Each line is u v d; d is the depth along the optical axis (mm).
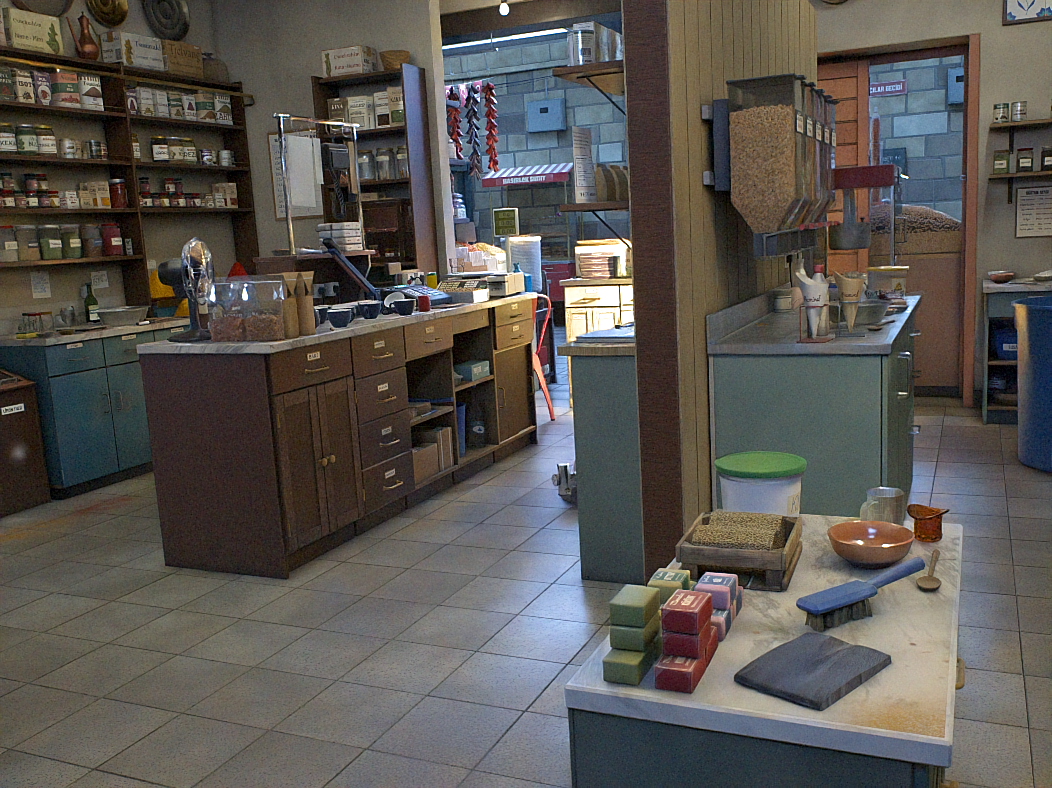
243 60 6786
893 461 3207
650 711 1326
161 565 3986
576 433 3458
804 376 3050
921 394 6666
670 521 2983
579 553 3839
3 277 5394
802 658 1385
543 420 6571
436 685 2780
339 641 3125
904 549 1722
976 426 5655
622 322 6687
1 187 5274
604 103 12604
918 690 1302
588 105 12695
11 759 2503
